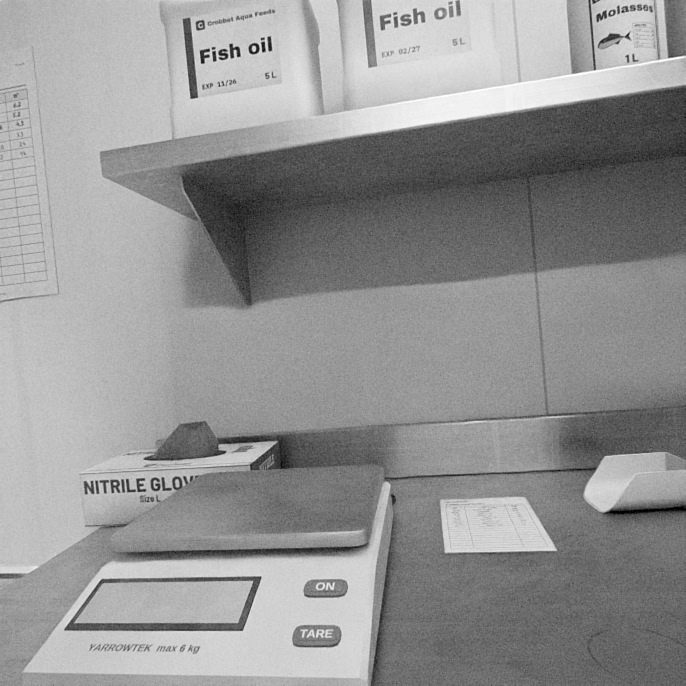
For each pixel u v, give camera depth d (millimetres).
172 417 815
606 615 362
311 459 759
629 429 688
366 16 562
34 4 824
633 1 535
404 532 541
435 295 743
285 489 492
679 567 418
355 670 288
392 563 472
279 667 296
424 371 750
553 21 703
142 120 803
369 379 763
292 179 627
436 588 420
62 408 845
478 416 740
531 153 612
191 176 582
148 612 348
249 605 342
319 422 778
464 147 570
